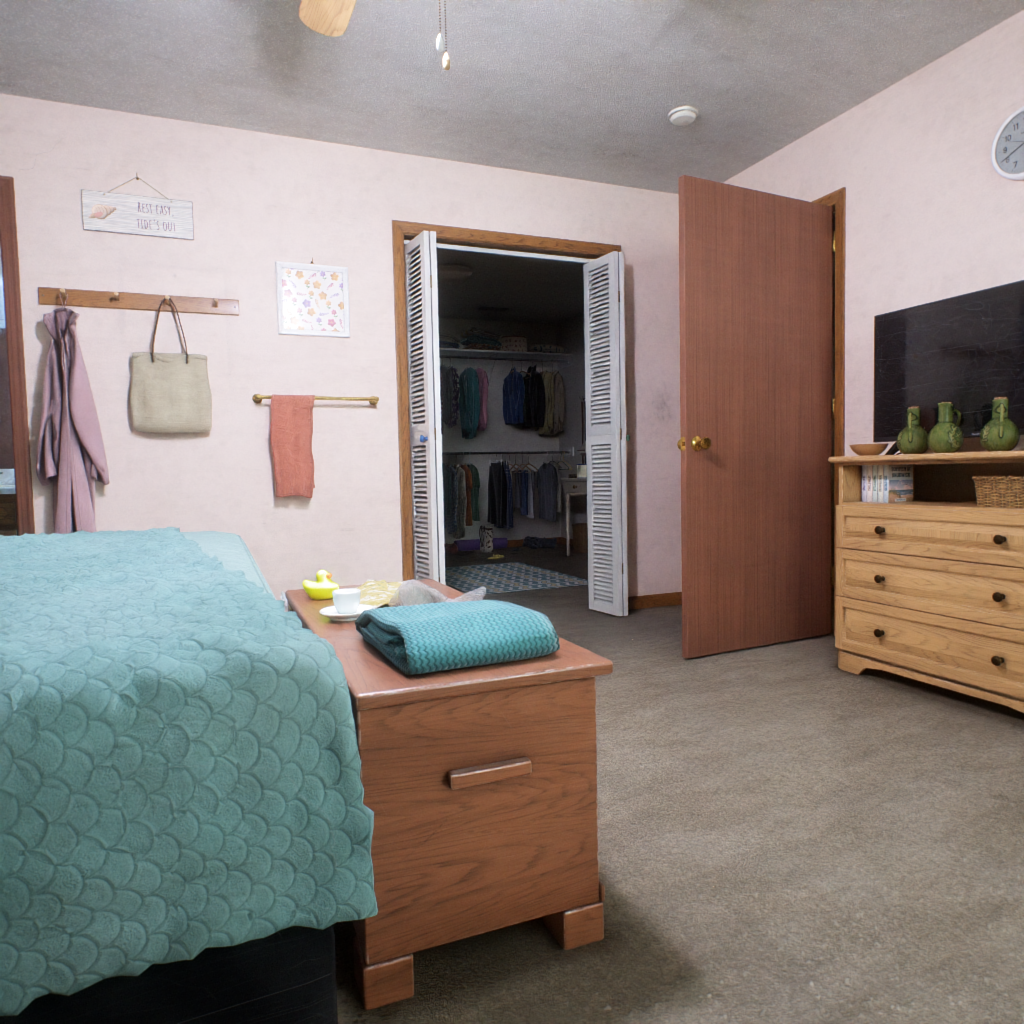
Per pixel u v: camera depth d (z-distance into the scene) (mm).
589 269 4150
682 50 2838
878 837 1631
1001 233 2734
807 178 3590
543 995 1163
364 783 1123
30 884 585
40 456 3096
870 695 2630
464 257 5514
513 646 1255
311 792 668
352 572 3697
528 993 1168
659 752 2146
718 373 3159
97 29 2626
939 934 1292
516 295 6743
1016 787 1866
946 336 2675
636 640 3548
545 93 3139
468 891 1197
